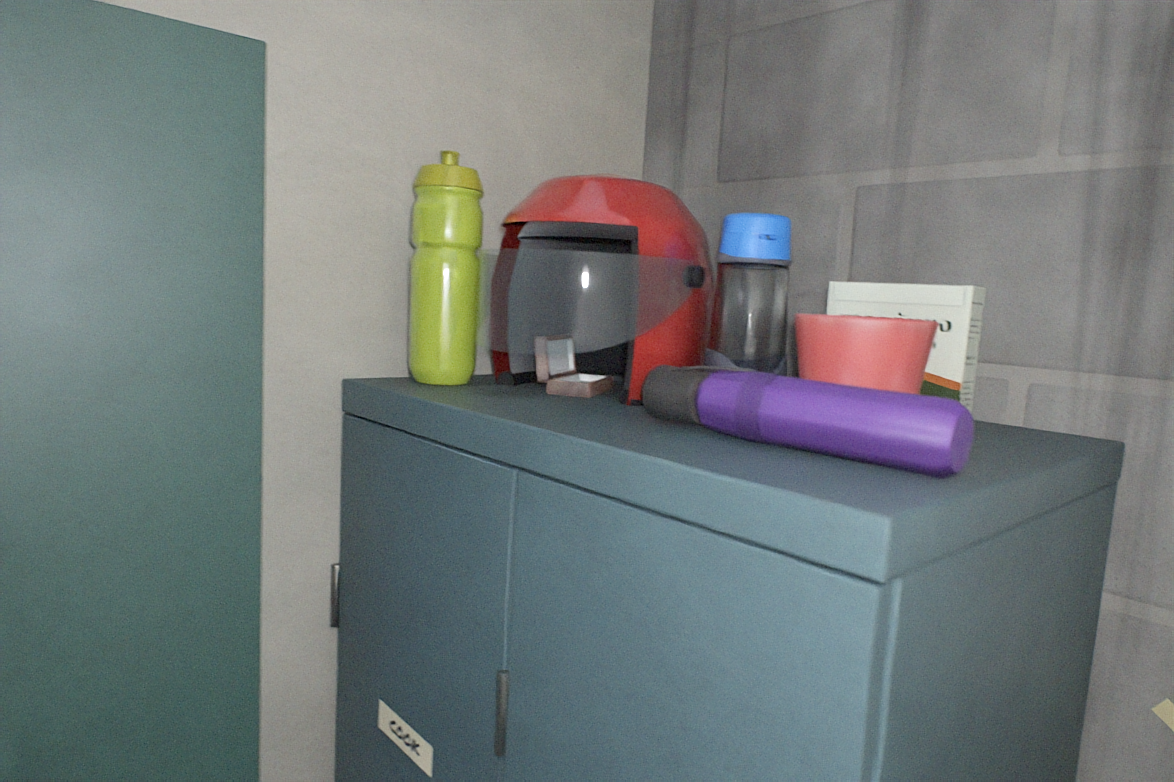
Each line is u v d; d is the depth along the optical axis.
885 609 0.400
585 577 0.553
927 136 0.828
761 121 0.978
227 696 0.691
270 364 0.798
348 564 0.826
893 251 0.860
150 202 0.605
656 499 0.500
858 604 0.400
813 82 0.923
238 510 0.676
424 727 0.724
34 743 0.603
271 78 0.764
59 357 0.581
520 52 0.958
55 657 0.604
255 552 0.690
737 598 0.456
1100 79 0.712
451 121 0.905
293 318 0.808
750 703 0.452
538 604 0.593
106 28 0.573
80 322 0.586
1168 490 0.687
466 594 0.664
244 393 0.667
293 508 0.834
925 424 0.475
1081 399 0.733
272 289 0.790
